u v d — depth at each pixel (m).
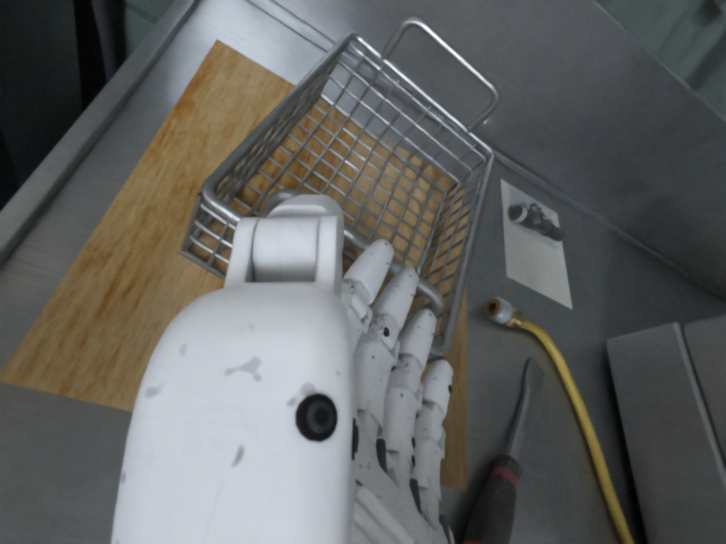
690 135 0.550
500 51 0.494
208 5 0.445
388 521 0.074
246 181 0.362
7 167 0.351
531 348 0.477
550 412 0.447
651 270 0.735
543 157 0.615
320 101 0.468
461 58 0.384
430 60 0.516
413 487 0.118
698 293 0.797
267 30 0.478
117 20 0.566
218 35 0.433
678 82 0.495
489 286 0.486
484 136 0.599
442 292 0.437
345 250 0.394
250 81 0.425
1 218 0.254
